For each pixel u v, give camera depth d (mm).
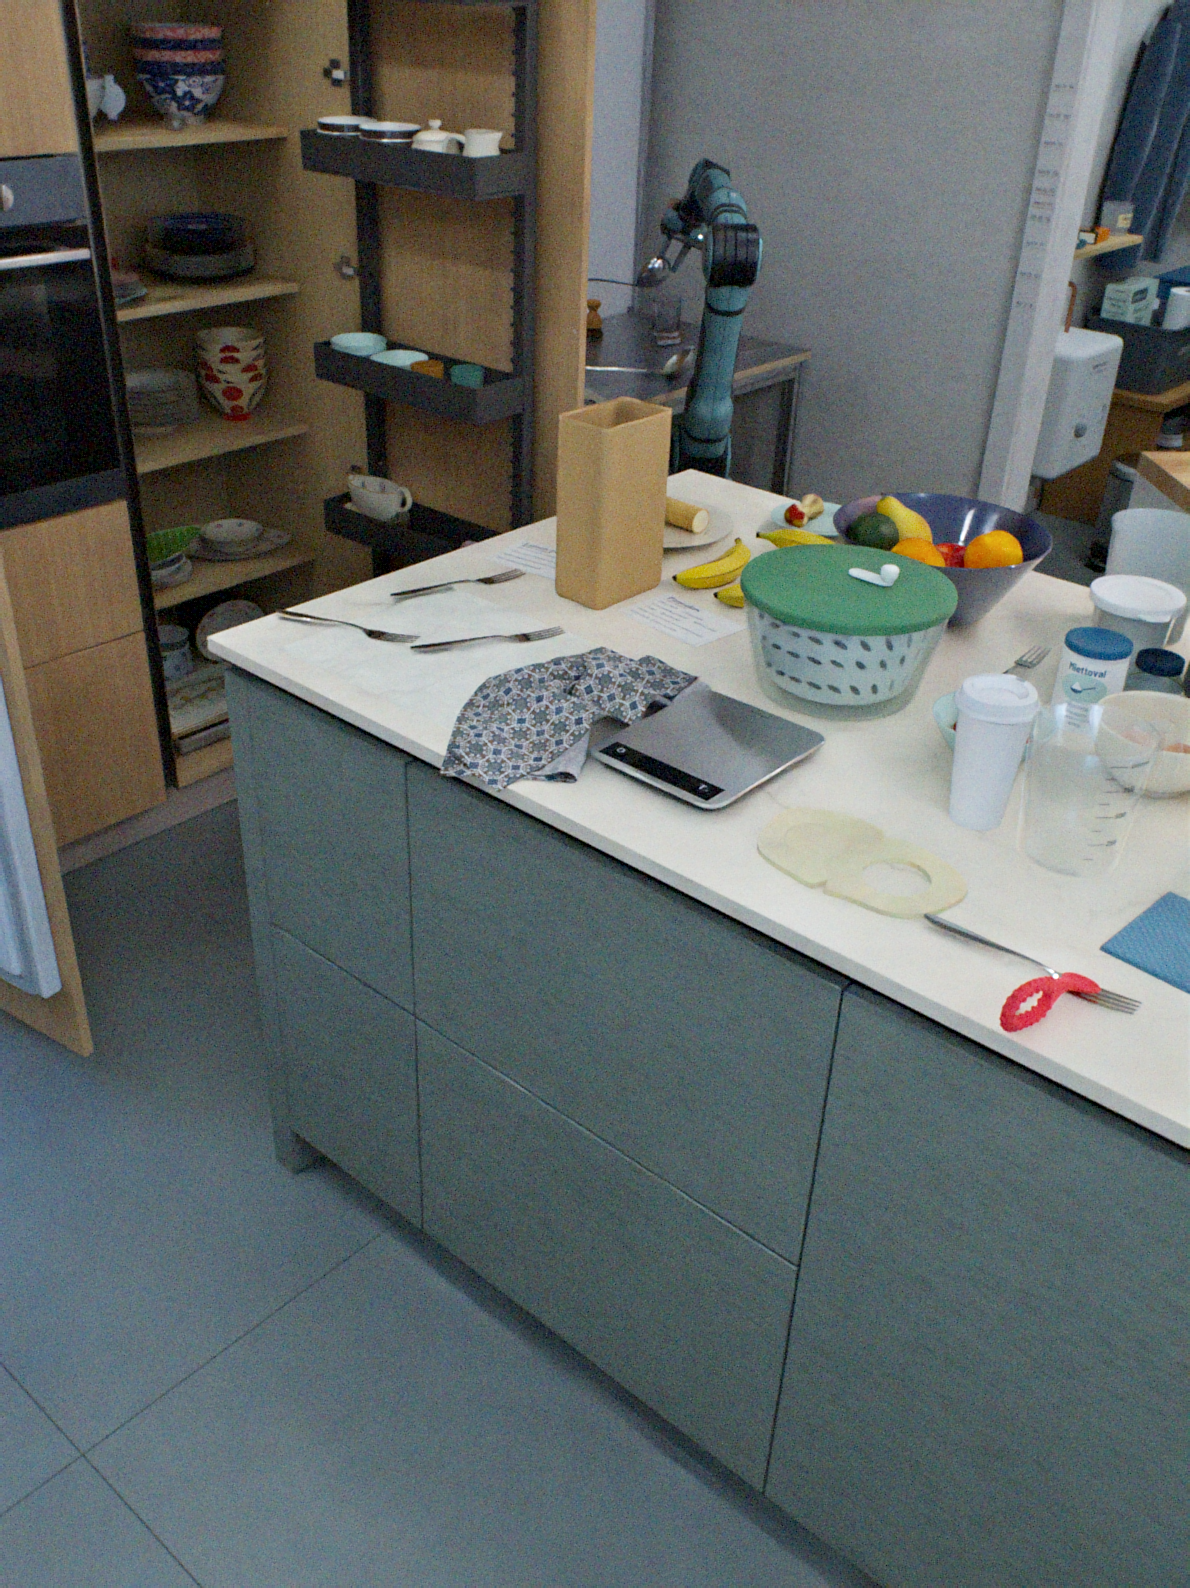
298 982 2034
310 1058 2095
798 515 2212
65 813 2862
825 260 3862
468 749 1571
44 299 2475
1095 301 4929
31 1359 1974
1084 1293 1272
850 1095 1377
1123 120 4533
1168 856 1462
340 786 1774
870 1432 1546
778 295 3998
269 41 2871
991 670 1827
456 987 1766
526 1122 1773
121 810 2964
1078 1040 1208
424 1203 2026
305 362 3165
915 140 3576
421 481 3049
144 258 3160
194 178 3180
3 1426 1885
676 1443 1898
